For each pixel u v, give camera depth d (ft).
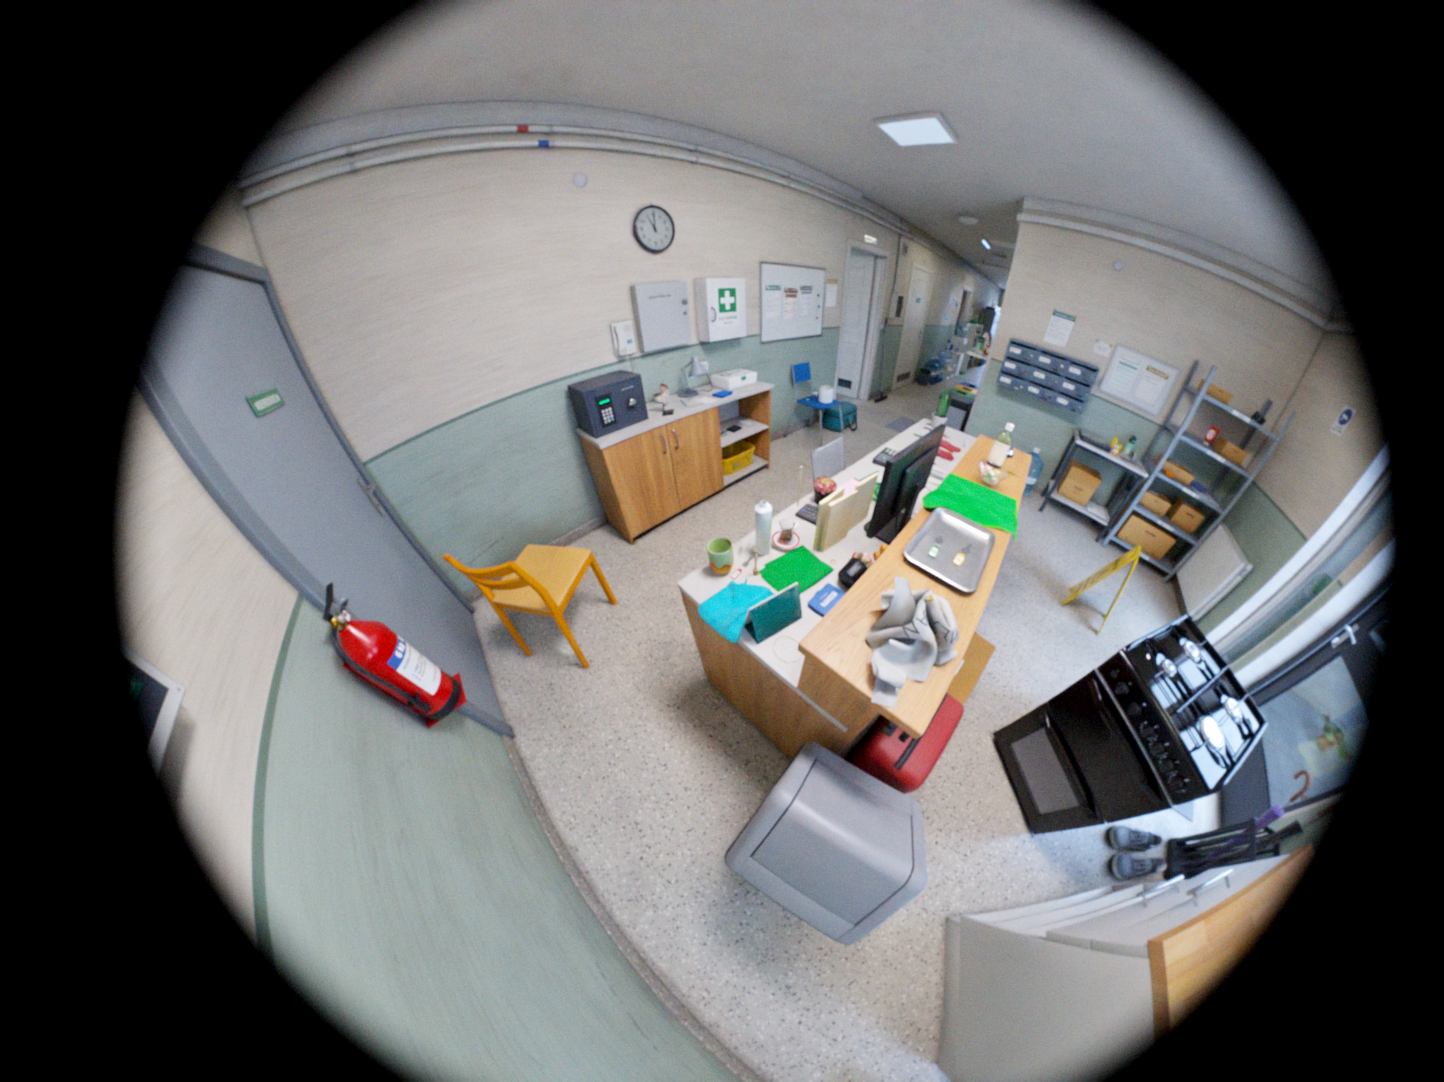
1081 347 6.224
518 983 0.968
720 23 1.392
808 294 8.953
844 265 9.328
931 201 7.246
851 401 15.179
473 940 1.022
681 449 7.094
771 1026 1.626
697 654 5.406
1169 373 4.661
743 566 3.573
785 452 10.839
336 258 1.833
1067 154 2.528
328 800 0.861
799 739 3.304
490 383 4.609
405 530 4.211
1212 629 3.835
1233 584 3.451
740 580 3.432
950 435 6.438
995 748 3.907
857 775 2.180
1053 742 2.768
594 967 1.618
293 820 0.571
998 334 7.809
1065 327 6.273
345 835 0.819
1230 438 3.927
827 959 2.196
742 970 2.135
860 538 3.903
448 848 1.523
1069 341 6.393
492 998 0.735
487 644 5.337
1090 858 2.377
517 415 5.275
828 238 8.177
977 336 23.840
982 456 3.943
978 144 3.343
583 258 4.539
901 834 1.602
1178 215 2.260
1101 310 5.304
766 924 2.546
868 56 1.815
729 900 2.763
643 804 3.613
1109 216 3.754
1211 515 4.965
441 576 5.030
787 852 1.598
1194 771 1.189
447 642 3.949
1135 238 3.611
